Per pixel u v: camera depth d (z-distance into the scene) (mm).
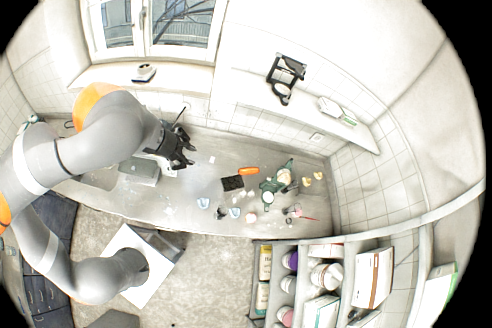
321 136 900
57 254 166
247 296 1304
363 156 766
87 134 147
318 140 942
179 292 1190
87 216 1248
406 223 247
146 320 918
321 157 1112
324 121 548
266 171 992
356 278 401
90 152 160
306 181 938
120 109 176
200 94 715
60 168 137
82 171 172
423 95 270
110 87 180
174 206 764
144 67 633
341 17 264
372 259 369
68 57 417
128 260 513
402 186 453
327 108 543
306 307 599
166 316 1012
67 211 994
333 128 546
